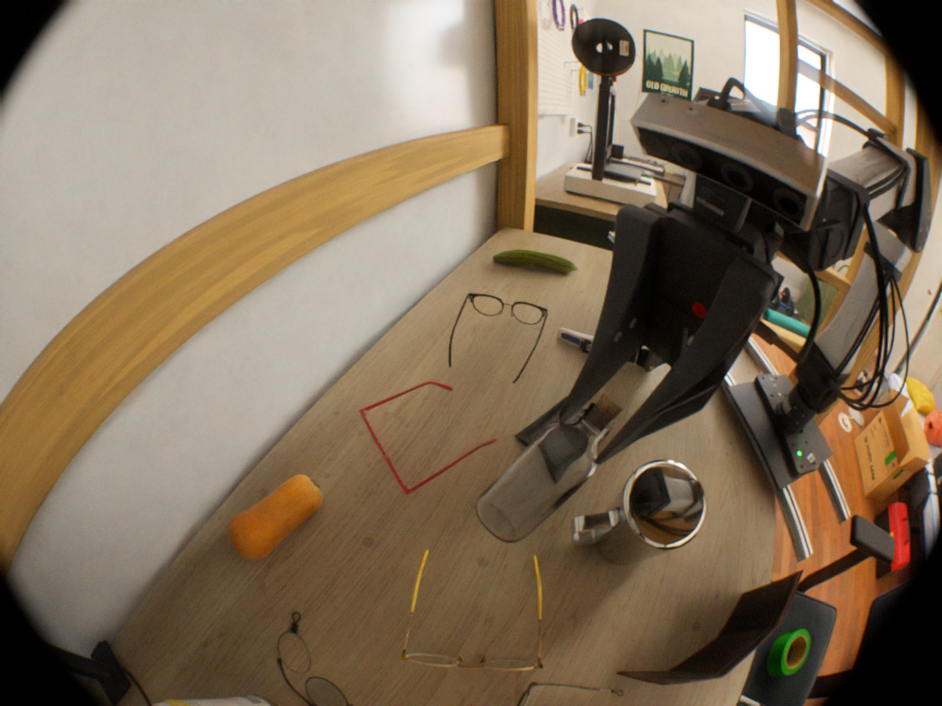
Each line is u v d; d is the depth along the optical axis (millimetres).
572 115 1440
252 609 217
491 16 531
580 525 244
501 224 934
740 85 81
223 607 208
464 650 208
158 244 215
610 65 649
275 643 191
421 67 441
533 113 710
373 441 403
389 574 273
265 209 284
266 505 279
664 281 146
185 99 174
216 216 253
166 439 262
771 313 1578
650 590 230
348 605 242
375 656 199
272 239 306
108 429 187
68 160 90
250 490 336
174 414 271
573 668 180
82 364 138
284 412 442
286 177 330
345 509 330
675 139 97
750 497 277
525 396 452
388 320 624
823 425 958
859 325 166
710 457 339
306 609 231
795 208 65
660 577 238
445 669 192
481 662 185
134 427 220
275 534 267
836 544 471
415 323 585
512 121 718
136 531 208
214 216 255
